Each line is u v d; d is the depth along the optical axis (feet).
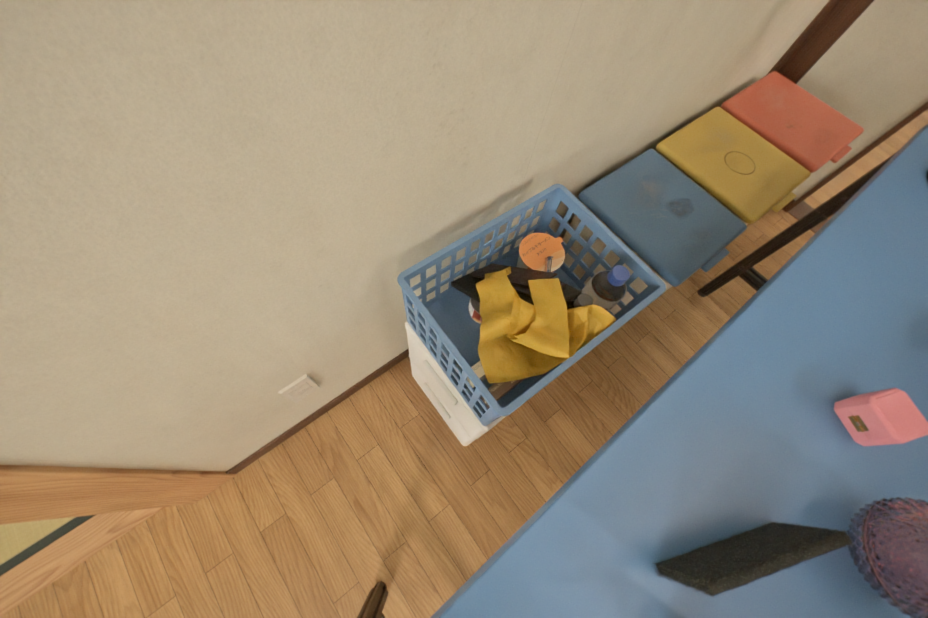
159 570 3.281
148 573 3.267
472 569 3.439
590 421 4.071
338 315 2.513
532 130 2.253
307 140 1.353
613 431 4.043
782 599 1.378
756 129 3.890
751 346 1.801
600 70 2.214
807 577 1.413
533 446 3.923
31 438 1.628
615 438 1.600
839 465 1.594
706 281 4.931
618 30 2.021
